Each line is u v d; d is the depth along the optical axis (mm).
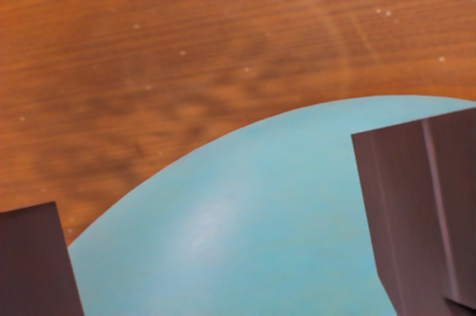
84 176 401
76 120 387
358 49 358
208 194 283
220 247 256
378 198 75
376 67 361
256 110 376
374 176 75
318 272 238
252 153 299
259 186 277
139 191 318
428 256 65
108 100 381
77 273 283
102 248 288
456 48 353
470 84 361
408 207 67
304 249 246
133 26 362
